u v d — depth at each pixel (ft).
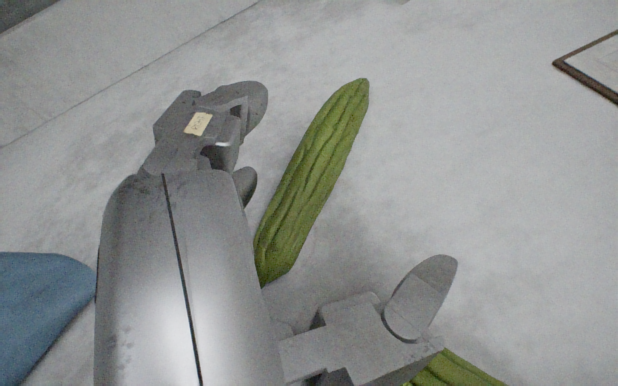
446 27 0.967
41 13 1.161
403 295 0.362
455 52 0.898
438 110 0.805
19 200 1.141
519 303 0.536
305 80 1.030
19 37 1.163
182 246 0.237
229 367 0.209
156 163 0.305
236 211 0.282
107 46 1.300
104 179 1.060
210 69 1.241
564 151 0.653
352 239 0.686
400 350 0.310
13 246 1.011
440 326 0.551
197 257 0.235
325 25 1.169
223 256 0.244
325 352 0.293
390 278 0.619
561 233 0.574
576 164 0.632
